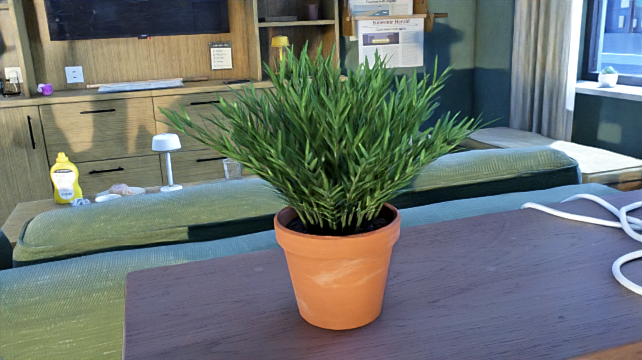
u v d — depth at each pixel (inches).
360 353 18.11
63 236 30.05
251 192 33.21
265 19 124.04
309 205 19.02
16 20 108.37
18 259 29.66
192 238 31.63
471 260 24.66
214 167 123.08
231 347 18.76
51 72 120.73
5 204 111.74
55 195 82.18
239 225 32.23
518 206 34.69
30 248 29.46
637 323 19.16
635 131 105.28
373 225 19.80
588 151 97.92
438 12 146.64
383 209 20.94
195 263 25.57
